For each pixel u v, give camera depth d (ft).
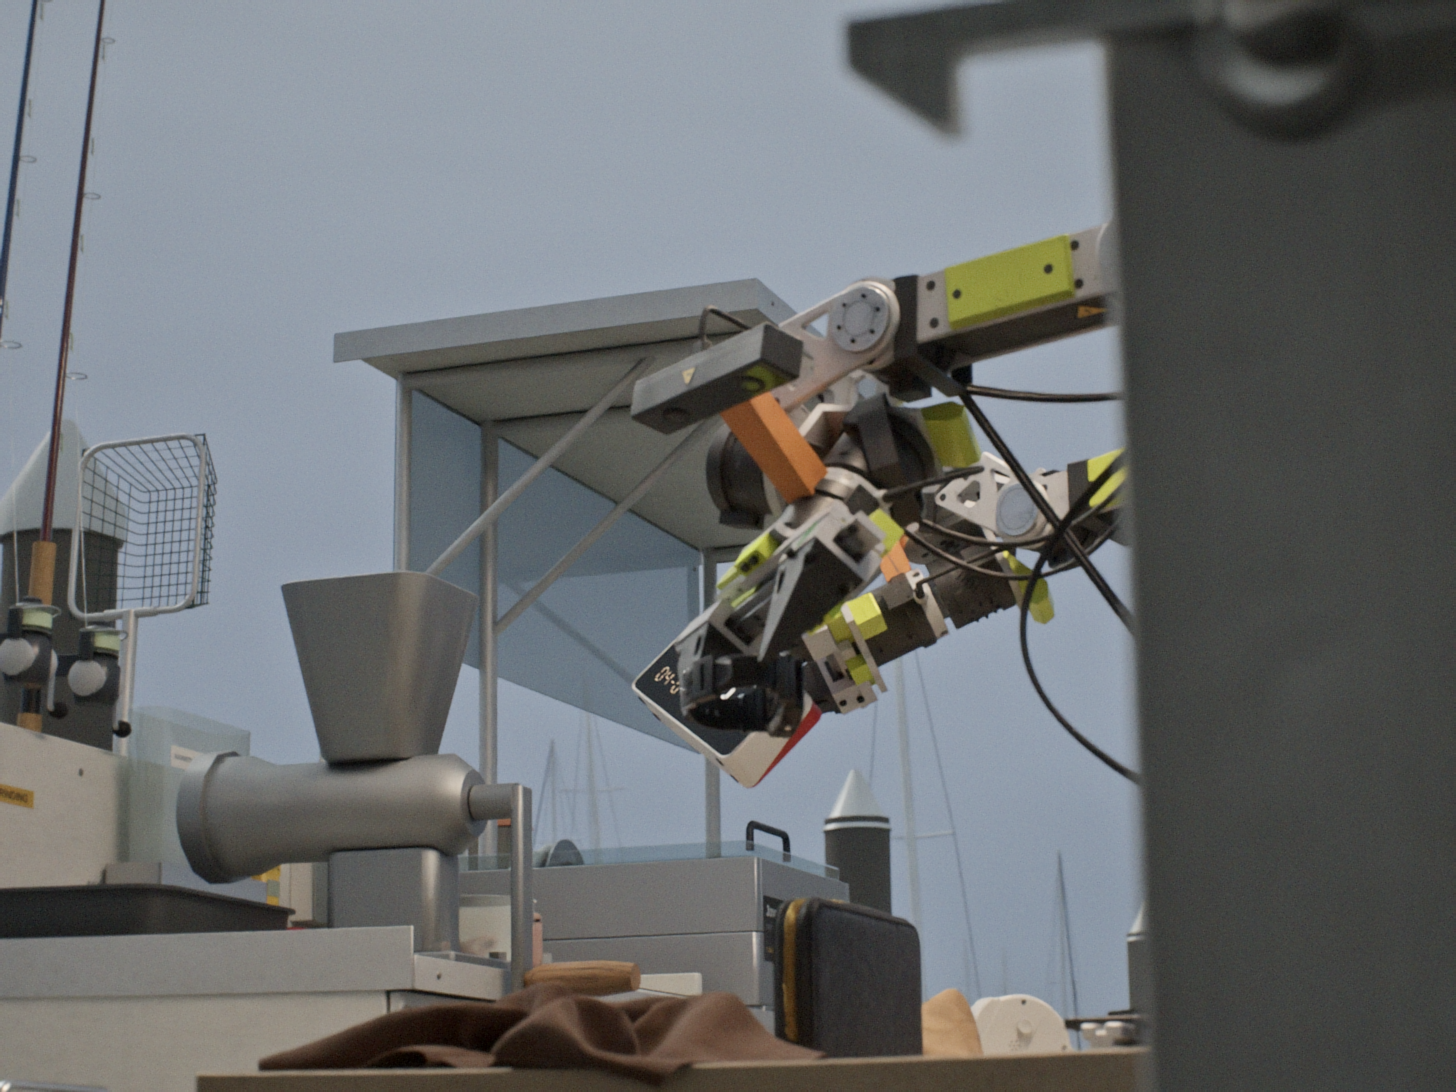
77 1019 7.830
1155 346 1.573
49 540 9.429
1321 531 1.518
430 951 7.858
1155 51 1.610
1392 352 1.525
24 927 8.100
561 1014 4.253
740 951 10.333
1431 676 1.481
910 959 5.662
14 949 7.939
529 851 8.082
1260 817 1.497
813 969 5.164
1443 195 1.533
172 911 8.054
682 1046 4.452
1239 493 1.539
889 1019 5.509
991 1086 4.010
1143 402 1.569
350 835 8.147
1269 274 1.559
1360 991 1.458
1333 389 1.532
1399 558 1.500
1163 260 1.582
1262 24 1.473
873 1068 4.073
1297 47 1.513
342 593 8.187
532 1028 4.233
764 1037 4.564
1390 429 1.517
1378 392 1.523
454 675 8.379
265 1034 7.615
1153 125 1.601
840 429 5.766
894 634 7.128
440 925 8.054
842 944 5.307
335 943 7.588
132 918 7.988
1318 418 1.532
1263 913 1.485
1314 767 1.492
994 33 1.605
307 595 8.226
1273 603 1.519
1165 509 1.551
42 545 9.395
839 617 7.010
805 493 5.517
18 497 21.283
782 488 5.544
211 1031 7.674
